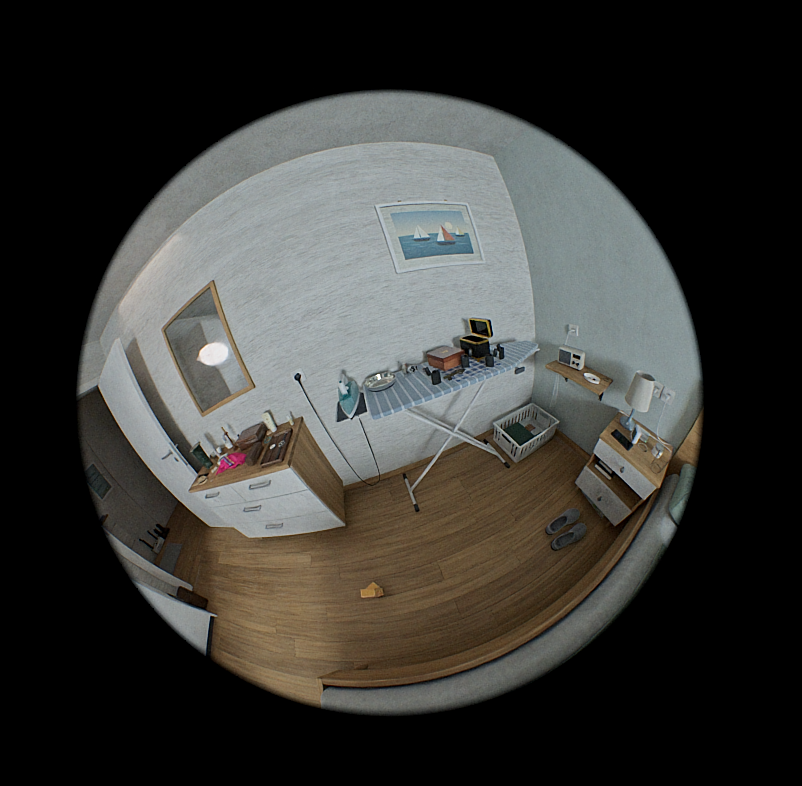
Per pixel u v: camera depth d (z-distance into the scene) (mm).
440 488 1325
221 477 783
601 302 538
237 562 926
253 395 1017
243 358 902
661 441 278
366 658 366
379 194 628
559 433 1251
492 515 998
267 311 829
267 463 777
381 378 1060
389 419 1307
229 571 829
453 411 1396
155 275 400
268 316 843
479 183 605
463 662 188
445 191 646
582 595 194
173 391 807
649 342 309
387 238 766
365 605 682
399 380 997
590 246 408
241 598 631
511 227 794
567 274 680
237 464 844
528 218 669
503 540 823
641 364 395
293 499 903
